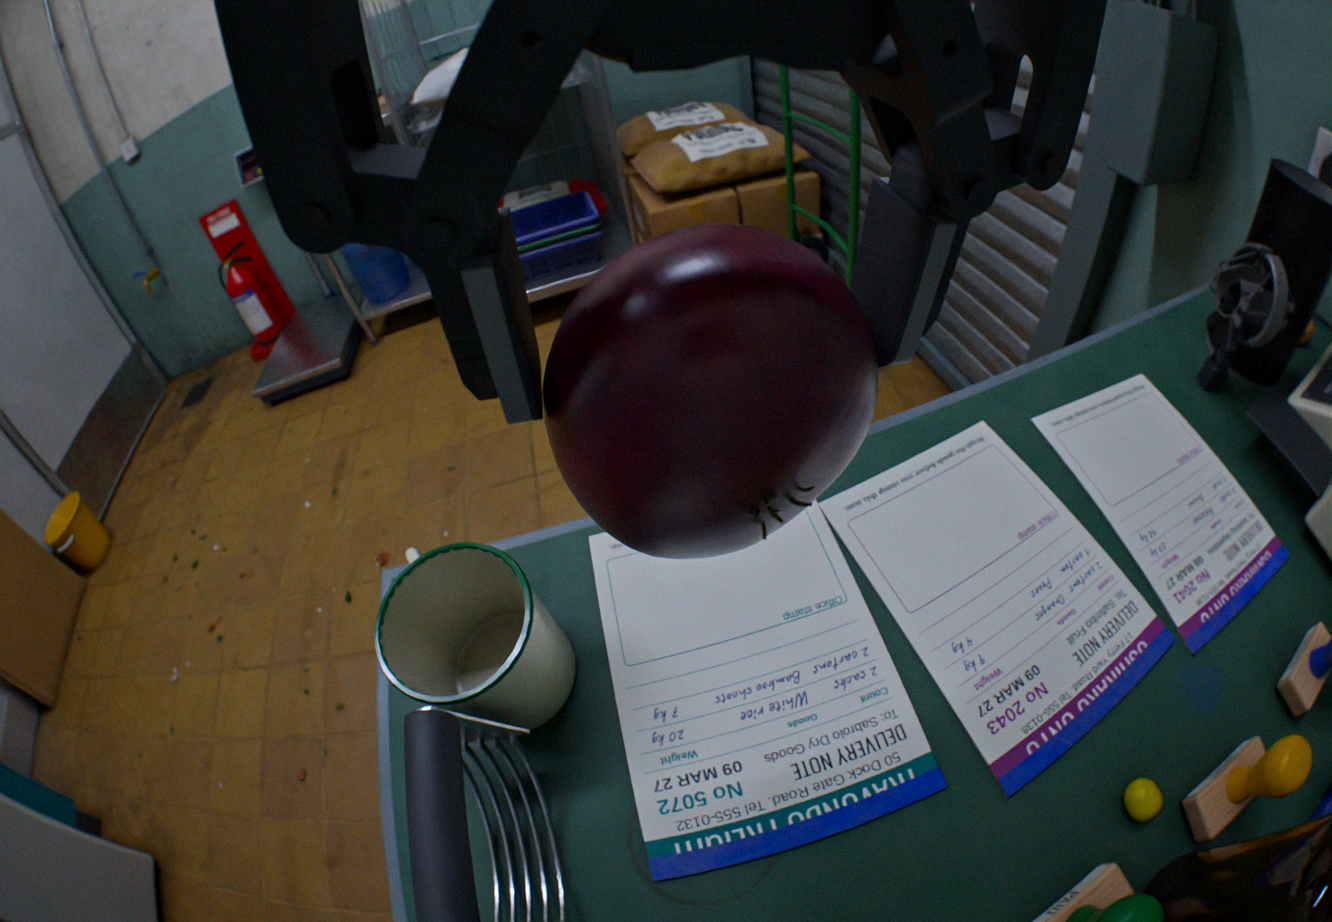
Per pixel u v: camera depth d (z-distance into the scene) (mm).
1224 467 260
